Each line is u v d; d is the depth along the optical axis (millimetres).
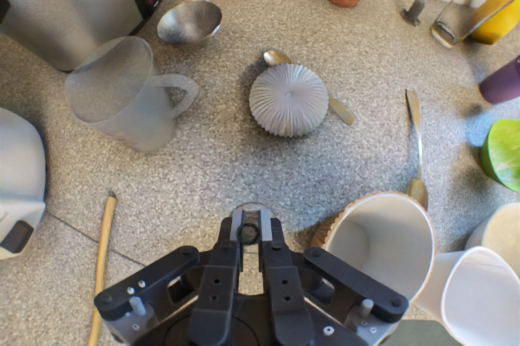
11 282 246
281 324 70
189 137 296
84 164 285
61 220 270
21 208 209
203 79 312
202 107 304
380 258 245
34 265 252
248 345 69
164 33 285
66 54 248
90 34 240
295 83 269
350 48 331
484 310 179
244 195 284
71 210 271
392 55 334
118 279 257
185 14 297
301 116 265
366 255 270
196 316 71
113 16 246
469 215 286
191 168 289
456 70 340
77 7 202
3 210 192
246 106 306
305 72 271
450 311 200
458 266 219
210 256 122
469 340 158
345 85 317
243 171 290
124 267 261
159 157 290
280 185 288
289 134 277
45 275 250
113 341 237
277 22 337
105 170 285
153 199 280
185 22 306
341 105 305
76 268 255
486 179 299
